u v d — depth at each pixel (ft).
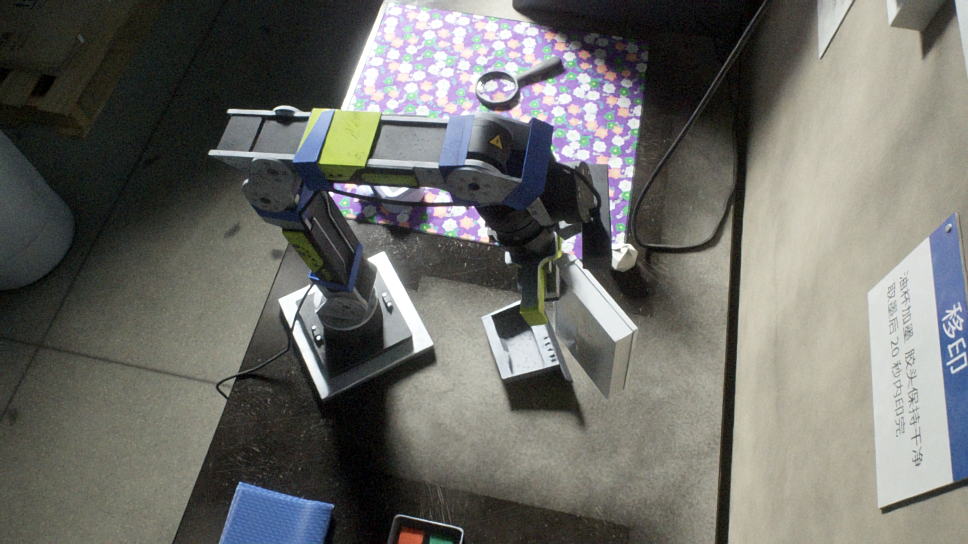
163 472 5.956
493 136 2.196
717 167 4.239
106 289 6.769
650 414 3.526
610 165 4.238
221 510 3.304
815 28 3.392
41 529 5.733
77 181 7.363
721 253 3.958
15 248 6.321
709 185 4.178
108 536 5.711
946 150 1.981
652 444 3.455
